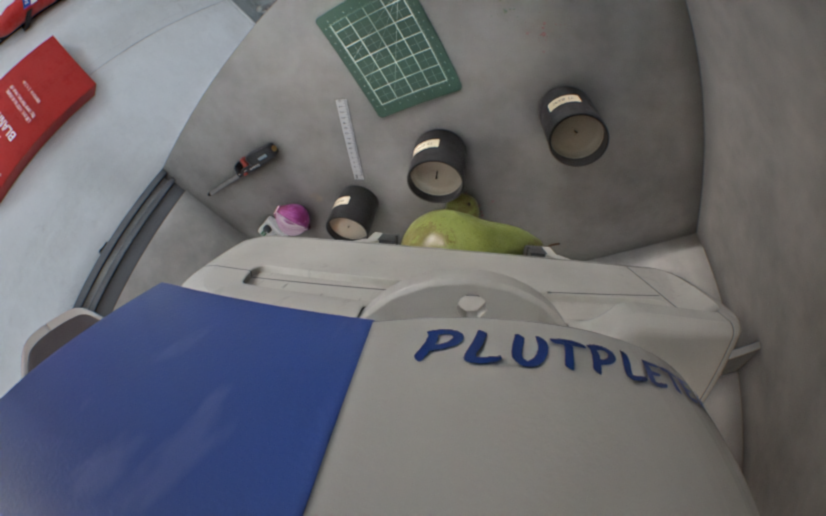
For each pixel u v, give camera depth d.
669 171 0.386
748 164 0.205
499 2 0.266
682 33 0.208
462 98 0.387
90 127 0.427
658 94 0.295
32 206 0.293
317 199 0.607
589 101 0.318
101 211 0.463
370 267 0.104
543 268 0.108
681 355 0.053
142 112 0.560
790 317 0.145
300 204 0.628
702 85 0.249
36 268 0.299
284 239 0.130
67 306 0.359
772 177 0.158
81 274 0.403
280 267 0.101
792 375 0.124
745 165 0.213
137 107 0.546
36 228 0.304
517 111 0.386
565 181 0.466
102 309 0.420
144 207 0.564
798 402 0.098
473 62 0.340
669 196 0.425
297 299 0.080
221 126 0.473
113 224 0.489
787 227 0.145
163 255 0.568
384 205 0.593
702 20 0.163
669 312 0.055
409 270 0.103
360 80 0.383
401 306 0.068
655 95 0.298
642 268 0.111
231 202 0.657
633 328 0.054
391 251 0.120
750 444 0.188
